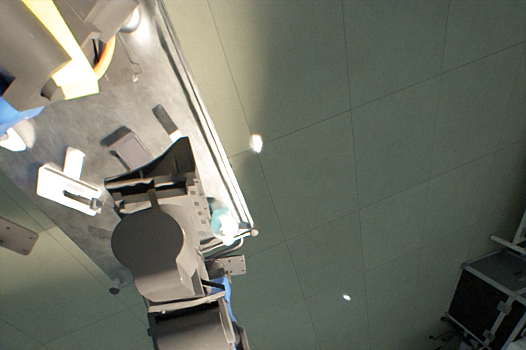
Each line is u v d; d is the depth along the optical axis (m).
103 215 0.628
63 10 0.223
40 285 1.443
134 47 0.480
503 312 2.362
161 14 0.440
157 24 0.472
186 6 1.002
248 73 1.184
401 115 1.528
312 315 2.364
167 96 0.536
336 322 2.547
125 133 0.550
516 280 2.325
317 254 1.953
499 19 1.389
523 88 1.680
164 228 0.209
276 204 1.608
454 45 1.394
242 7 1.053
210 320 0.261
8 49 0.198
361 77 1.341
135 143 0.549
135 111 0.534
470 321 2.786
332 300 2.329
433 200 2.006
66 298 1.535
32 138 0.508
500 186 2.152
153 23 0.470
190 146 0.313
